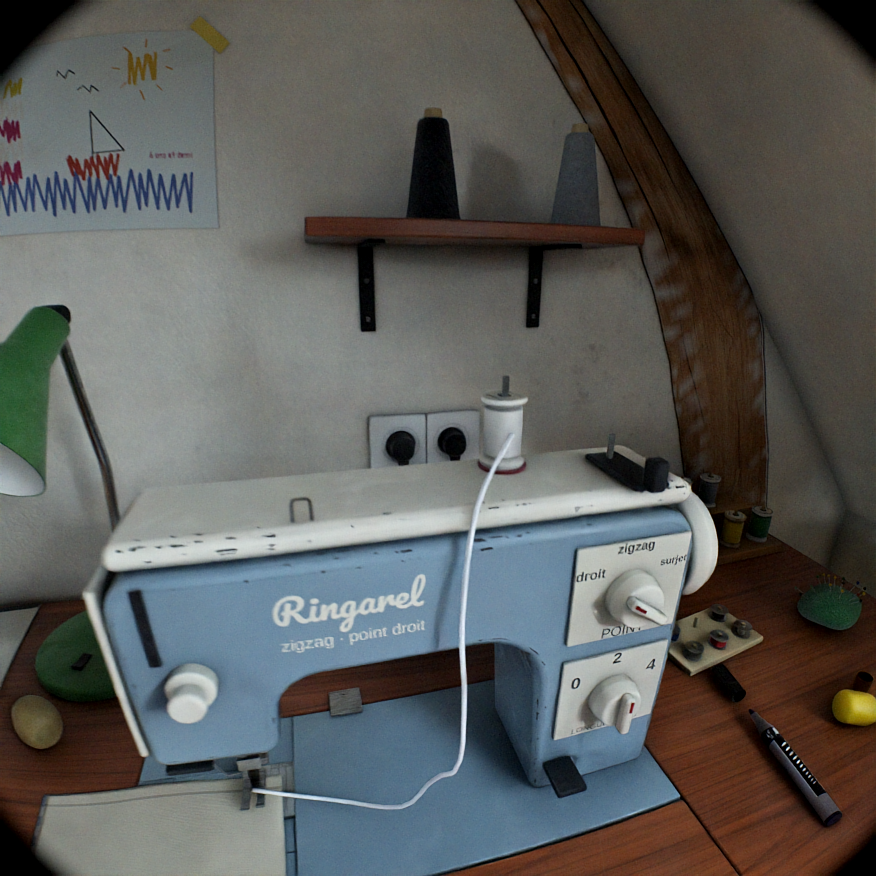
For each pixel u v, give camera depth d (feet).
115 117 1.556
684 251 2.258
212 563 0.852
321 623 0.910
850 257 1.761
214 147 1.678
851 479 2.922
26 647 1.684
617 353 2.370
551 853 1.098
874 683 1.530
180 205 1.710
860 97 1.236
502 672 1.370
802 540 3.207
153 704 0.875
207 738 0.930
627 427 2.522
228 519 0.889
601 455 1.166
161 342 1.846
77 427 1.857
